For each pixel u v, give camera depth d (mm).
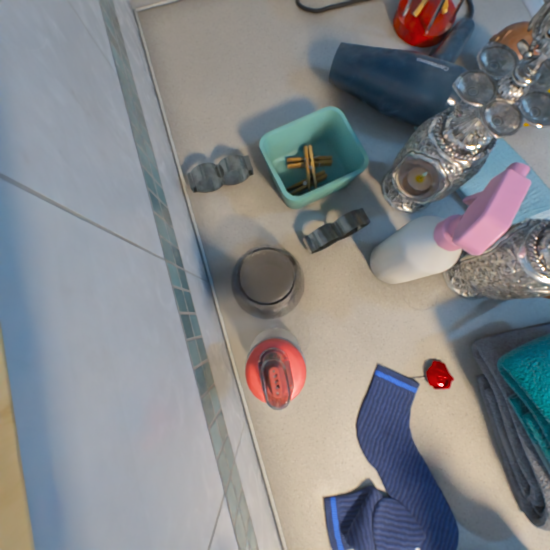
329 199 418
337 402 371
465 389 373
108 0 323
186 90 450
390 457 357
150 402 146
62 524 80
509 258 286
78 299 116
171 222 296
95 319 123
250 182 423
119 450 112
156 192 275
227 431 264
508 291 304
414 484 350
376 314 390
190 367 221
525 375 293
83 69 193
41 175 117
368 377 376
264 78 452
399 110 393
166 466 143
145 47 458
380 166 426
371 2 475
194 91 449
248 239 409
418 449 361
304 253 405
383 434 361
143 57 434
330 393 373
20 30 134
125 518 104
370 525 330
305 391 374
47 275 103
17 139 109
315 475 357
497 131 233
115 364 127
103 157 181
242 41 464
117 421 116
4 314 82
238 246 407
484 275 319
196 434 192
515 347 351
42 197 113
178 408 177
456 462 359
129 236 184
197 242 406
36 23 150
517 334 365
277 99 446
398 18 449
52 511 78
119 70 279
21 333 86
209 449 207
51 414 87
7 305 84
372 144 432
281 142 392
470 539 344
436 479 356
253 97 447
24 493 57
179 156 431
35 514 74
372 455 357
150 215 238
